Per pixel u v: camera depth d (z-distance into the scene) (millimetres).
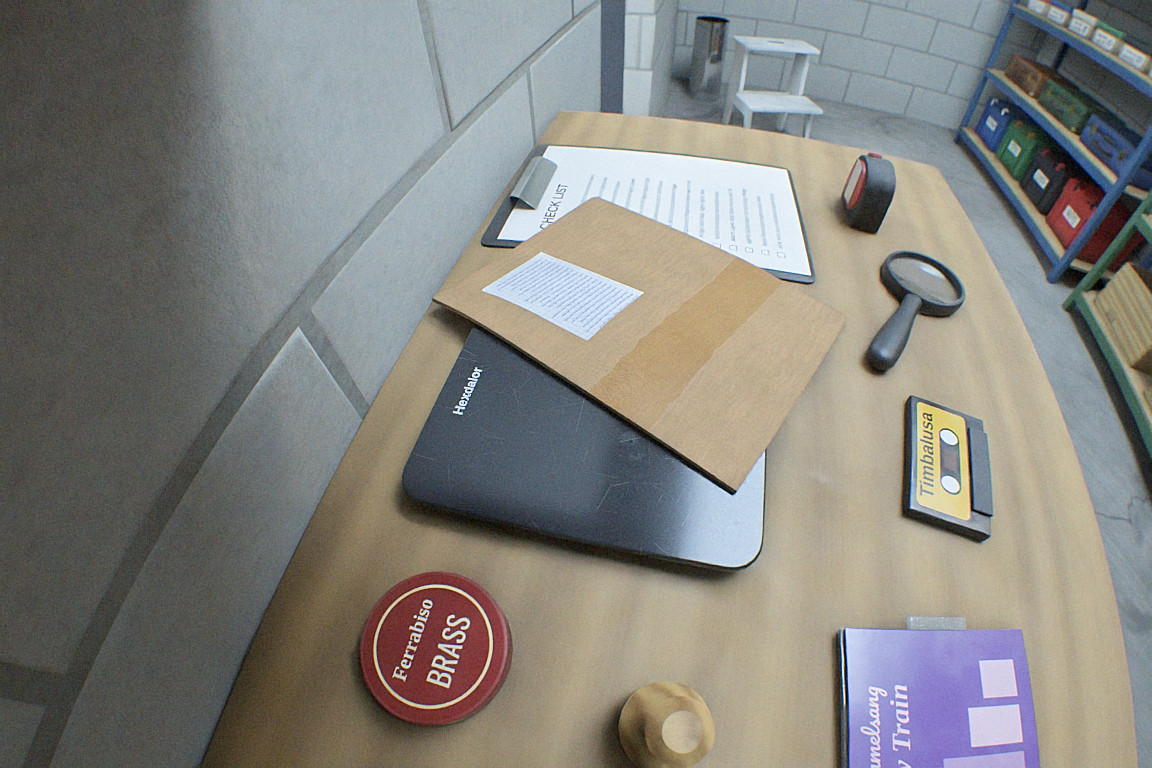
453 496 274
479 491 275
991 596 234
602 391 307
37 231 110
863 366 342
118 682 156
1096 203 1359
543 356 326
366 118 269
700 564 246
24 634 116
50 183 110
